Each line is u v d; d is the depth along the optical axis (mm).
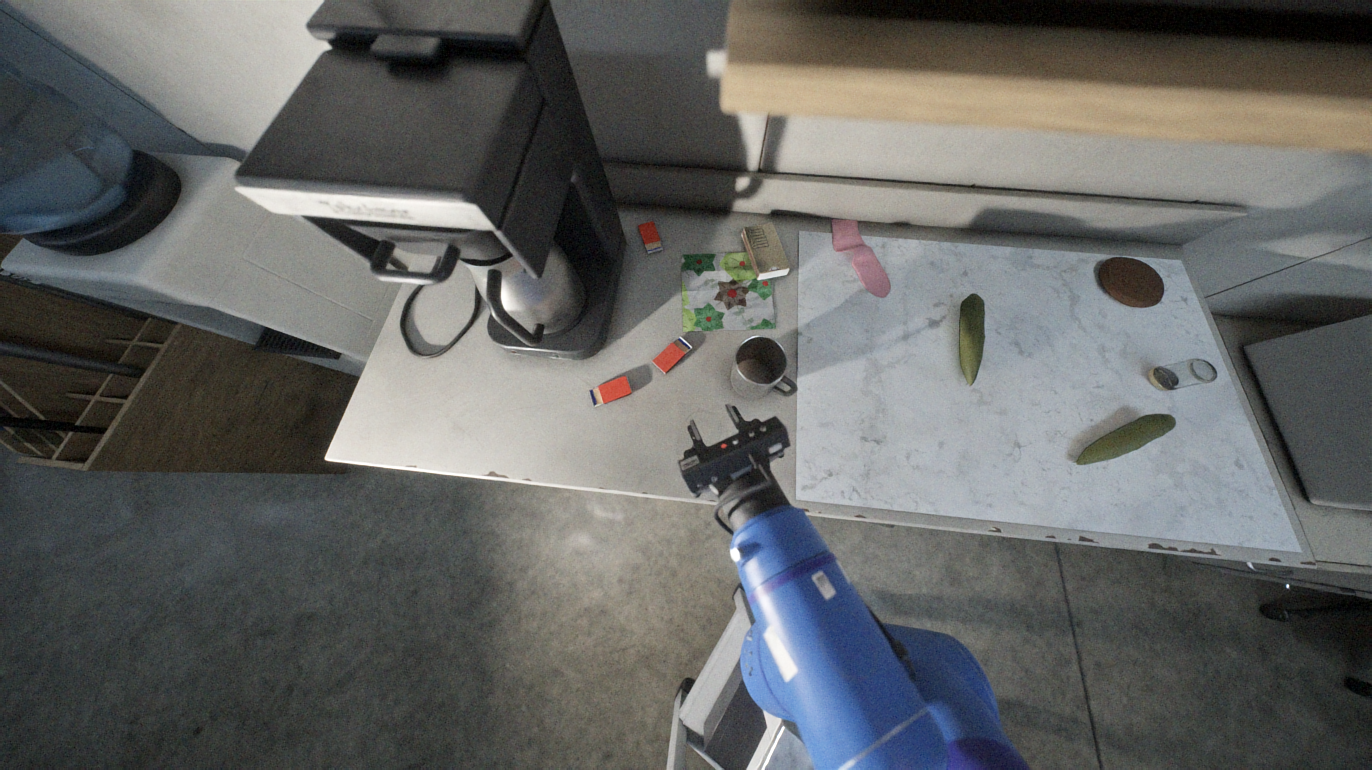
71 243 549
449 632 1221
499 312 388
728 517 352
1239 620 1204
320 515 1353
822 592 264
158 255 580
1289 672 1153
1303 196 538
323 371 1293
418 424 537
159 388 910
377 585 1272
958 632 1204
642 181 622
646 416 538
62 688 1176
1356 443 653
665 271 625
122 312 923
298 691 1168
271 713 1149
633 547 1305
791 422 532
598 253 553
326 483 1393
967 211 609
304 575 1285
